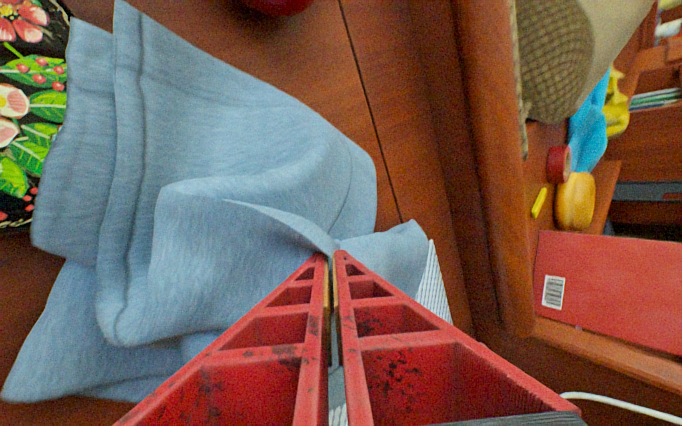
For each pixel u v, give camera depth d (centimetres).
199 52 10.8
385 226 21.7
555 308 34.8
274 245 9.6
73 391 9.4
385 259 13.9
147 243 9.5
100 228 8.2
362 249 12.3
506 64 19.2
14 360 9.2
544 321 29.5
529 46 30.3
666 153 72.3
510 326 29.5
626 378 24.7
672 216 77.5
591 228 56.3
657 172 75.2
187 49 10.3
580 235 34.5
